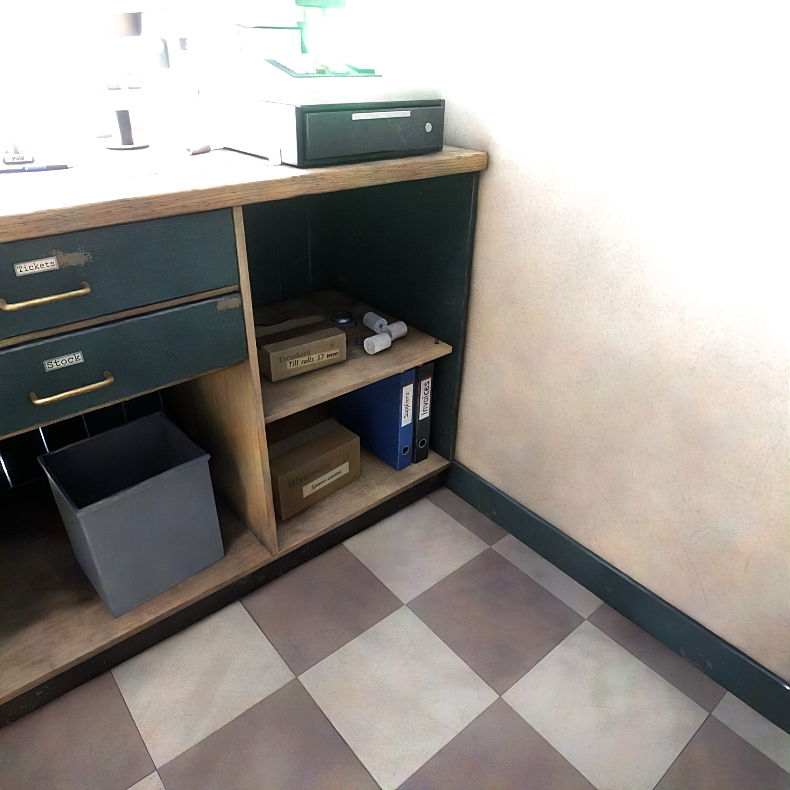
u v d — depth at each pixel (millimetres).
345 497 1559
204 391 1380
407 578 1464
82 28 2803
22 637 1165
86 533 1087
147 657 1256
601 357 1217
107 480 1317
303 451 1496
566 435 1357
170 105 2219
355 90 1063
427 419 1639
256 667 1243
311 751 1095
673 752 1103
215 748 1094
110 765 1061
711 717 1163
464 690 1209
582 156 1107
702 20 881
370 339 1462
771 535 1052
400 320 1669
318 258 1802
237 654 1269
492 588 1442
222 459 1437
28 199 823
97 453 1275
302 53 1214
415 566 1499
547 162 1170
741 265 951
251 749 1095
